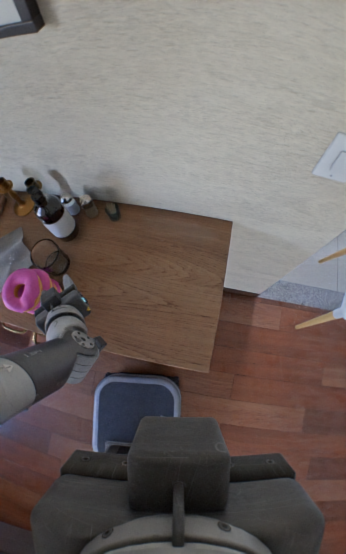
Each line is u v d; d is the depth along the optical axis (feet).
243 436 4.281
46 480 4.079
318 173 1.546
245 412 4.403
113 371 4.664
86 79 1.230
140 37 0.964
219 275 2.325
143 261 2.377
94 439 3.614
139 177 2.090
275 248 2.827
